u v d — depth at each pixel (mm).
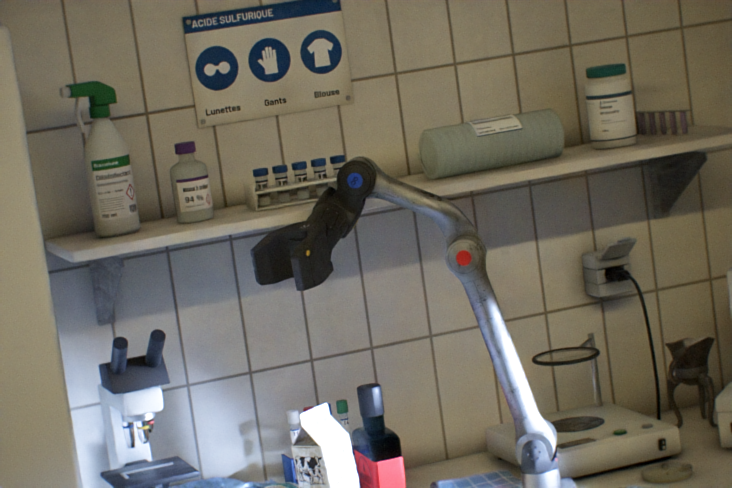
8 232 3117
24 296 3133
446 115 4057
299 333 3999
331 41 3964
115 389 3584
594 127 4018
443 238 4078
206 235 3673
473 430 4135
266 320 3976
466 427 4130
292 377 4003
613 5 4151
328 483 3439
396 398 4076
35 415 3155
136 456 3757
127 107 3851
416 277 4067
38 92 3796
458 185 3819
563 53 4125
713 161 4255
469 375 4122
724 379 4308
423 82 4035
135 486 3580
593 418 4022
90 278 3858
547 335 4169
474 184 3829
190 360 3934
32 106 3794
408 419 4088
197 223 3744
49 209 3821
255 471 3996
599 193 4178
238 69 3910
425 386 4094
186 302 3921
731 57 4247
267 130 3942
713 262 4276
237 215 3779
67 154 3823
